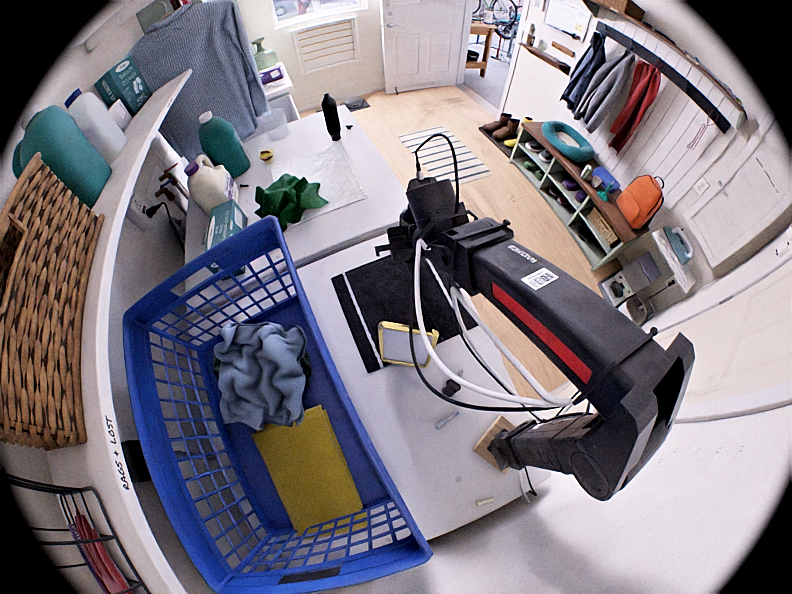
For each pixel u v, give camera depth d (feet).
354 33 5.407
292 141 2.648
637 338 0.433
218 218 1.923
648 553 0.433
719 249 2.342
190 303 2.019
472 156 6.743
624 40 1.844
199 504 1.382
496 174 6.544
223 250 1.272
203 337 1.918
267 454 1.566
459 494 1.544
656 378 0.342
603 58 2.685
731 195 1.618
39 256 0.284
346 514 1.434
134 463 0.908
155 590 0.231
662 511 0.596
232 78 2.021
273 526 1.435
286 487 1.488
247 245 1.333
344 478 1.515
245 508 1.487
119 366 1.226
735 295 1.587
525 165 6.288
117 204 0.687
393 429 1.703
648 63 1.815
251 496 1.469
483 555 1.188
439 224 1.033
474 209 6.129
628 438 0.335
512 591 0.740
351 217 2.229
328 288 2.024
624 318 0.481
